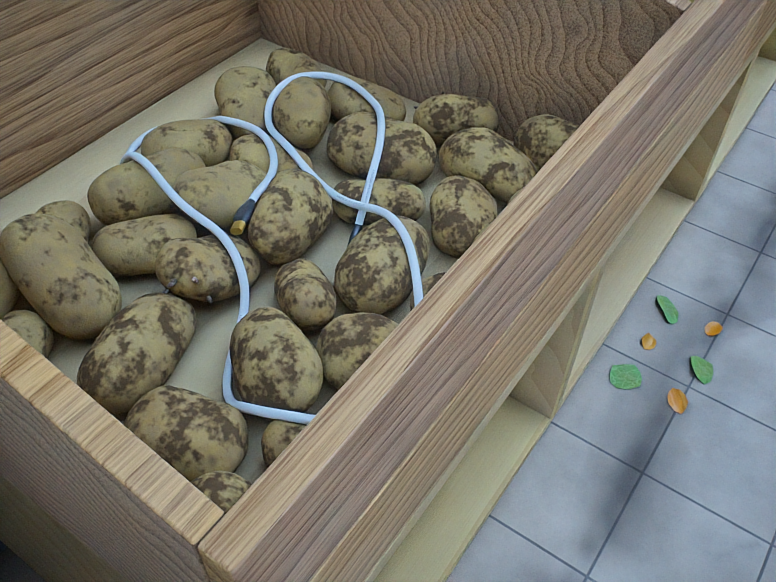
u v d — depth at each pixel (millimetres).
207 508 347
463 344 472
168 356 610
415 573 972
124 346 591
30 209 780
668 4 672
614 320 1261
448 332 435
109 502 391
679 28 646
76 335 636
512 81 818
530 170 769
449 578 1078
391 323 609
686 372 1326
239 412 576
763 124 1821
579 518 1141
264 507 349
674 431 1246
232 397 608
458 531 1011
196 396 582
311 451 369
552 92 797
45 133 798
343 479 396
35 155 799
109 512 408
